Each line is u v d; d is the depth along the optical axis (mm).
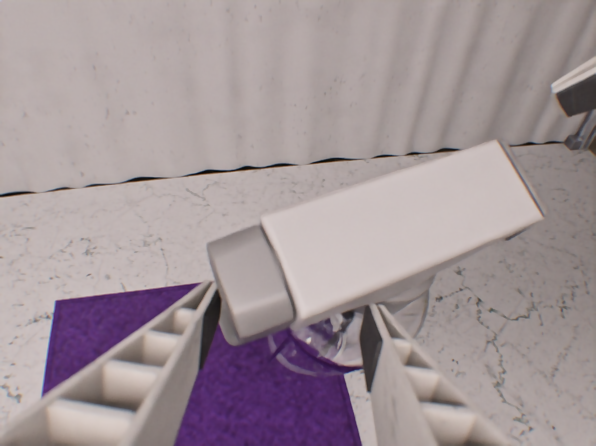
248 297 88
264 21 684
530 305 719
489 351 660
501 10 752
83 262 728
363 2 696
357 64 781
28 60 640
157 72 708
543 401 609
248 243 92
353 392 609
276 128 851
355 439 562
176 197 841
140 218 800
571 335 684
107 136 777
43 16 605
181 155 844
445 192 106
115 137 787
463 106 907
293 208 98
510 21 766
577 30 804
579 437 575
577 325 697
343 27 724
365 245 98
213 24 673
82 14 616
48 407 59
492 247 800
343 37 738
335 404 592
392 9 708
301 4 676
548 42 822
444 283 741
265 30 696
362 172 917
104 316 659
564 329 691
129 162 840
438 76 834
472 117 924
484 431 71
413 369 87
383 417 89
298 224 97
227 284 89
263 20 683
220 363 622
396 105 866
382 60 776
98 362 71
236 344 134
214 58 716
